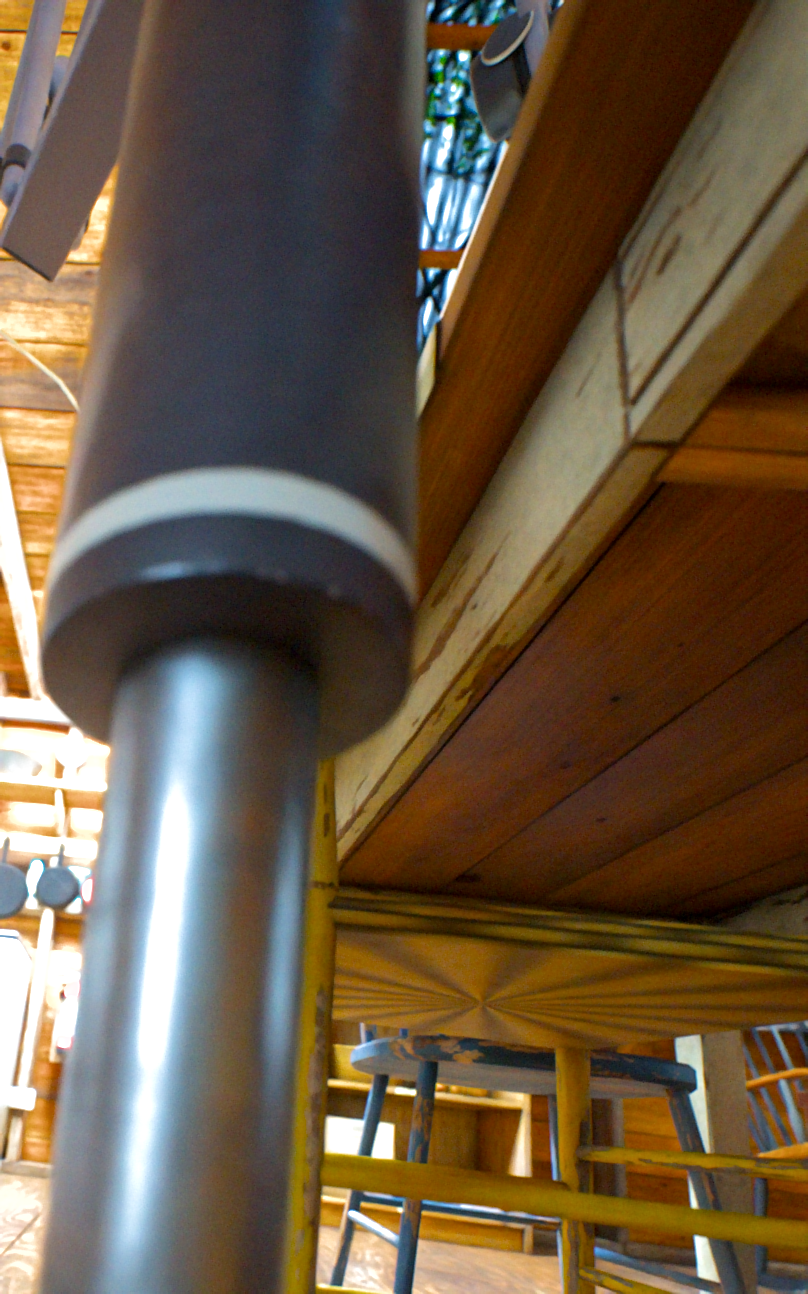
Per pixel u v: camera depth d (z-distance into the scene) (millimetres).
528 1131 2681
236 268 215
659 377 322
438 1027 815
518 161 343
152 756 209
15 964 2936
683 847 1009
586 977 528
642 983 525
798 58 260
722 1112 1176
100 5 411
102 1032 194
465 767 875
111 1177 180
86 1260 177
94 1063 193
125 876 204
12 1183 2743
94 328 255
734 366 303
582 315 397
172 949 190
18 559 2816
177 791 203
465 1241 2614
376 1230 1107
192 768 203
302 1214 440
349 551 196
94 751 3741
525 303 397
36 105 535
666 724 746
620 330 359
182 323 215
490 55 616
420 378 457
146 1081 183
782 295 277
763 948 460
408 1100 3025
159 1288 170
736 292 280
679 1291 2156
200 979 188
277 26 240
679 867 1074
